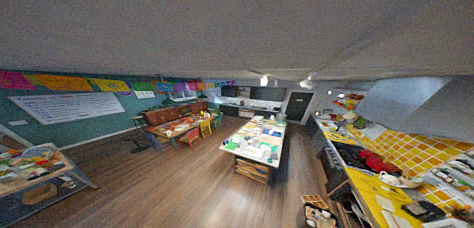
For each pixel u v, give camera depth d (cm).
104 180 202.2
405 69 63.8
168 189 189.1
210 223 145.6
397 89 125.4
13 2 15.5
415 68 61.2
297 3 14.1
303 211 134.1
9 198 147.7
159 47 35.3
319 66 61.7
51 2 15.3
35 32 26.0
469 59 38.9
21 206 142.5
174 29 22.3
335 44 28.1
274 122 306.6
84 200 168.5
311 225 118.7
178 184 198.7
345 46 29.3
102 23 20.7
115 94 339.9
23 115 228.0
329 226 118.0
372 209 105.2
